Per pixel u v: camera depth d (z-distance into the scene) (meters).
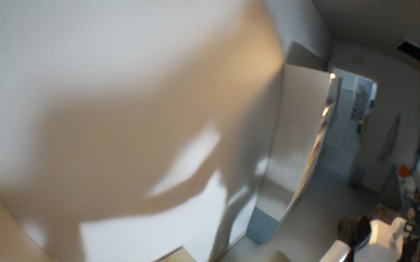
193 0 0.366
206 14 0.417
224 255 1.444
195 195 0.707
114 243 0.455
